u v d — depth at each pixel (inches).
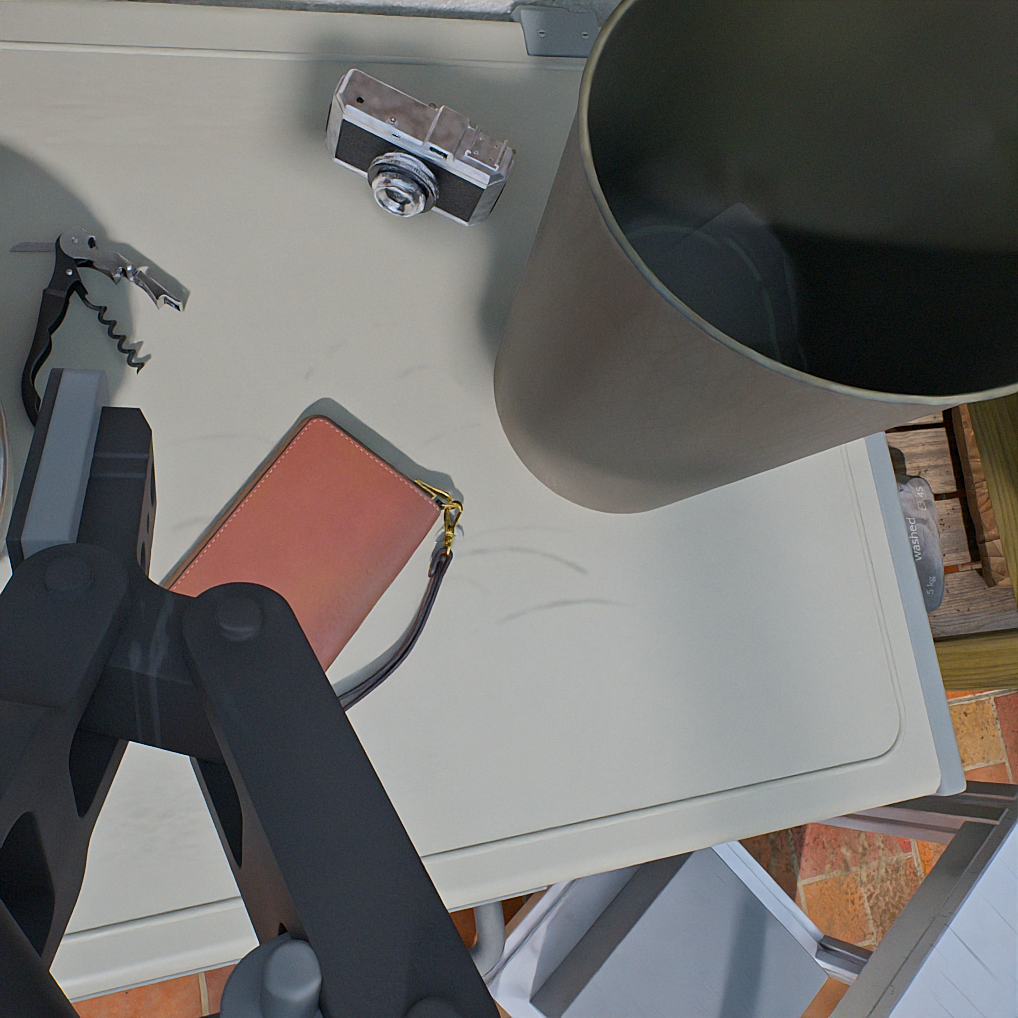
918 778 26.18
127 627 4.31
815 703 25.76
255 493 21.92
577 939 49.84
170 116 24.03
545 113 27.15
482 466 24.47
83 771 4.38
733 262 22.85
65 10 23.83
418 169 23.49
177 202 23.63
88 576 4.15
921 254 20.62
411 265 25.05
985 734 66.39
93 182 23.15
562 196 15.07
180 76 24.32
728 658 25.31
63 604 4.09
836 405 14.51
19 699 3.71
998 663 30.71
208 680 3.95
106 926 20.03
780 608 26.05
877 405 14.40
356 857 3.51
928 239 20.40
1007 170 18.62
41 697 3.74
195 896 20.64
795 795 25.05
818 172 21.12
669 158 20.89
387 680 22.71
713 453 18.02
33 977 3.13
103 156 23.35
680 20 16.06
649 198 21.44
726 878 48.60
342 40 25.82
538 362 19.26
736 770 24.73
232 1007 3.34
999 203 18.94
